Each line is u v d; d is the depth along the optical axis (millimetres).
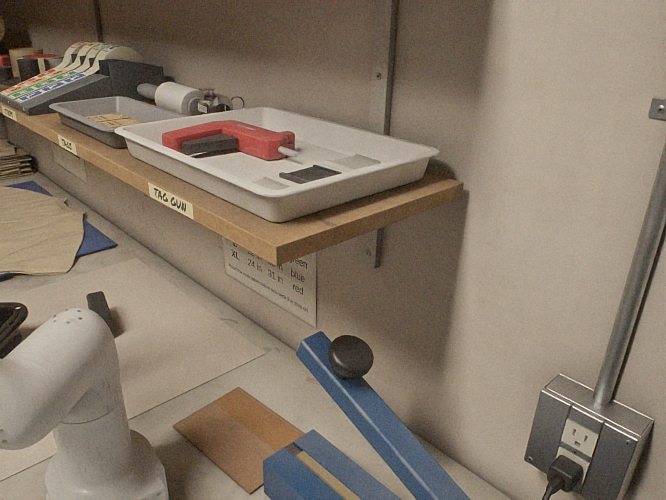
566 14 501
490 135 595
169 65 1059
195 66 991
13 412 460
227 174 512
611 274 539
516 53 547
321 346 591
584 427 560
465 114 611
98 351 560
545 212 573
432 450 787
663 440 545
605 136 507
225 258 1104
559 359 609
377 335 828
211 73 959
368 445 793
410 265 738
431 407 785
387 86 668
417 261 726
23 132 1961
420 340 763
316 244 486
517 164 581
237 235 494
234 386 905
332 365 545
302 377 931
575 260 563
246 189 502
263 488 719
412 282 744
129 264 1292
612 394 573
